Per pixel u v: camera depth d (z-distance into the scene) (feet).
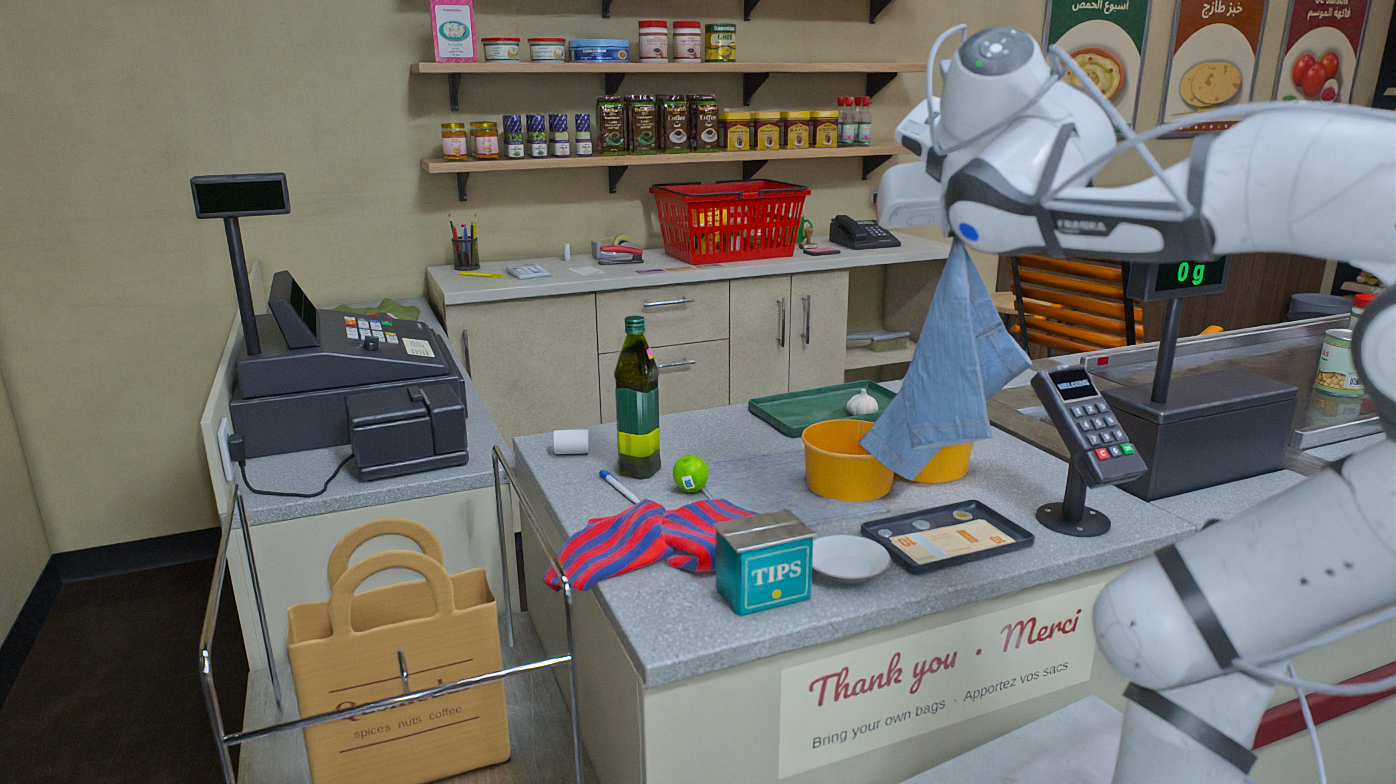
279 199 5.153
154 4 8.009
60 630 8.317
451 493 5.198
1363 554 2.148
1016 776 3.513
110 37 7.957
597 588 3.687
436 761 4.153
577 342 9.030
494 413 8.916
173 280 8.716
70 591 8.968
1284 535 2.311
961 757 3.616
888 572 3.744
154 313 8.737
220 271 8.850
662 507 4.053
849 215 11.403
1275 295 14.975
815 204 11.170
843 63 9.965
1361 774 5.562
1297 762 5.203
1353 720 5.314
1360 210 2.034
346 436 5.637
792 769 3.624
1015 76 2.737
